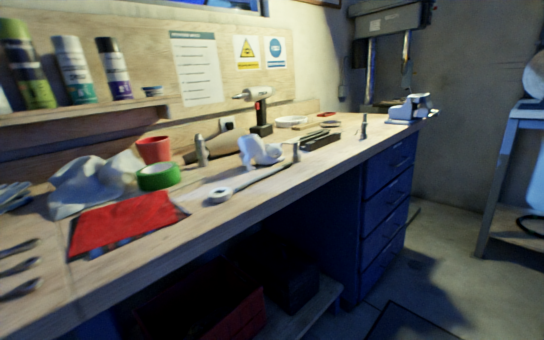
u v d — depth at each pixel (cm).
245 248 125.1
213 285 117.5
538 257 149.9
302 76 158.0
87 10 80.8
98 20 81.4
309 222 126.2
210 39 108.9
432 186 216.0
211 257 137.3
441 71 186.3
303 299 110.9
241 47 120.5
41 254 44.0
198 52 106.4
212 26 108.4
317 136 97.3
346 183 102.1
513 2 150.4
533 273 139.3
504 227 153.0
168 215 52.4
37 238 47.5
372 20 165.6
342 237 113.0
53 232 50.7
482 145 182.4
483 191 190.6
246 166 78.8
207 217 51.2
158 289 119.0
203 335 80.8
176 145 108.2
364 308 127.9
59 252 44.1
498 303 124.2
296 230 136.0
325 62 171.2
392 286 139.1
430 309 124.3
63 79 78.5
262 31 127.1
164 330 102.9
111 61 78.0
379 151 94.2
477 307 123.2
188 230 47.2
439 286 136.5
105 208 57.2
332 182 107.3
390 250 137.8
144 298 115.0
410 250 164.7
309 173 68.9
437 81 190.0
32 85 66.9
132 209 56.1
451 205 209.7
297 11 143.8
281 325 105.1
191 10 103.1
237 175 72.1
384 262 134.7
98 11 82.7
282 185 62.9
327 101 182.1
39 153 79.9
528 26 149.1
